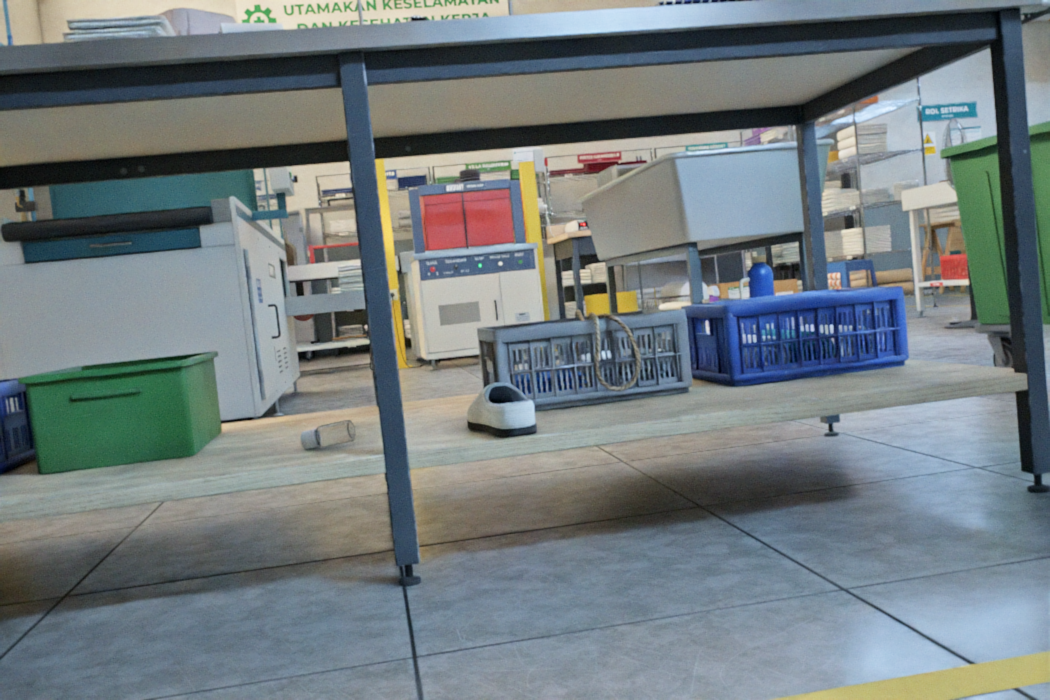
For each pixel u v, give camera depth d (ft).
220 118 6.555
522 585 5.176
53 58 4.906
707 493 6.899
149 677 4.379
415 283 23.228
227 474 5.206
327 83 5.216
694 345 7.446
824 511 6.063
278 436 6.661
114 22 5.122
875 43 5.690
